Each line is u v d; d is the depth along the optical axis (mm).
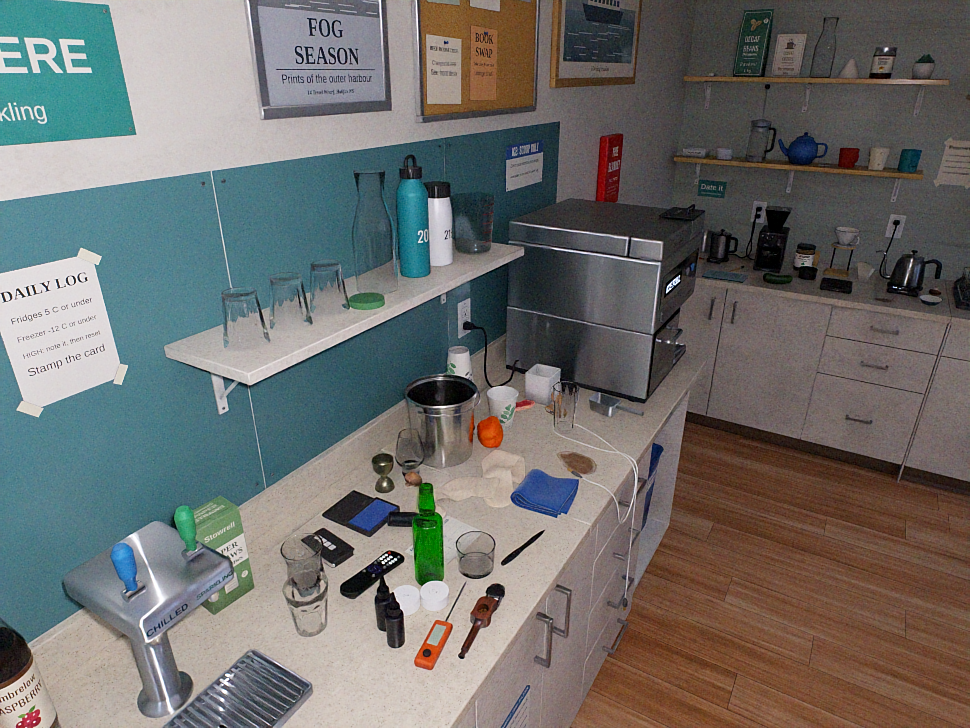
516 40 1897
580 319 1969
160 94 1033
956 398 2842
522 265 2004
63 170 935
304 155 1317
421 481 1583
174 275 1123
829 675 2114
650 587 2469
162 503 1204
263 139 1222
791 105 3283
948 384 2838
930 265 3228
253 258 1261
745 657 2177
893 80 2877
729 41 3320
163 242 1092
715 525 2808
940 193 3101
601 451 1745
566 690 1703
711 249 3482
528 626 1315
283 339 1163
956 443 2907
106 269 1019
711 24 3334
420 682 1085
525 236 1961
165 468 1193
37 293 938
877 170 3065
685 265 2015
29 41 862
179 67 1051
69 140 933
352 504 1521
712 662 2158
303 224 1353
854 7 3011
